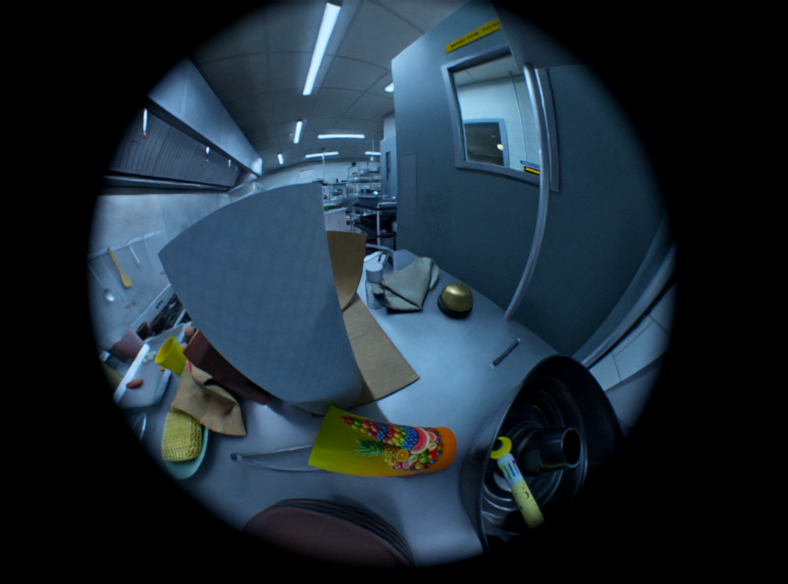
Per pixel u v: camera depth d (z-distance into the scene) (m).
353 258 0.344
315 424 0.111
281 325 0.053
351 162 5.631
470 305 0.278
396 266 0.472
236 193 1.970
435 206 0.499
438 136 0.338
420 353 0.226
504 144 0.629
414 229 0.635
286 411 0.116
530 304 0.269
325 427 0.062
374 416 0.136
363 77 0.505
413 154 0.471
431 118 0.305
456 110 0.215
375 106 1.269
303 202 0.053
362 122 1.911
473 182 0.333
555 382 0.058
